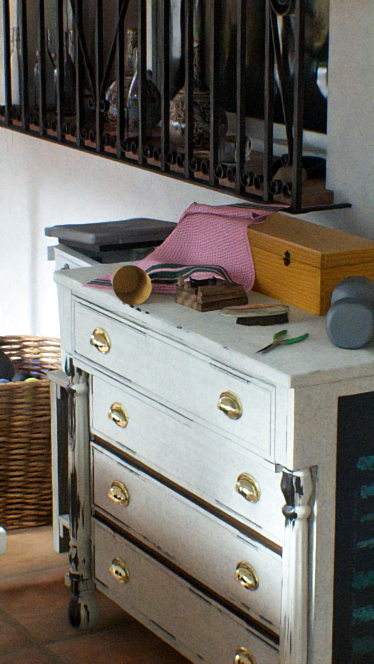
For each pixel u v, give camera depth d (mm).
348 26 3961
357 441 3265
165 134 4466
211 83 4222
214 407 3418
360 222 4017
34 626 4192
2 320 5968
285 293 3661
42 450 4726
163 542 3781
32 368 5087
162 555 3794
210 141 4262
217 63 4207
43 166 5514
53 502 4634
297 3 3850
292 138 3962
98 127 4788
